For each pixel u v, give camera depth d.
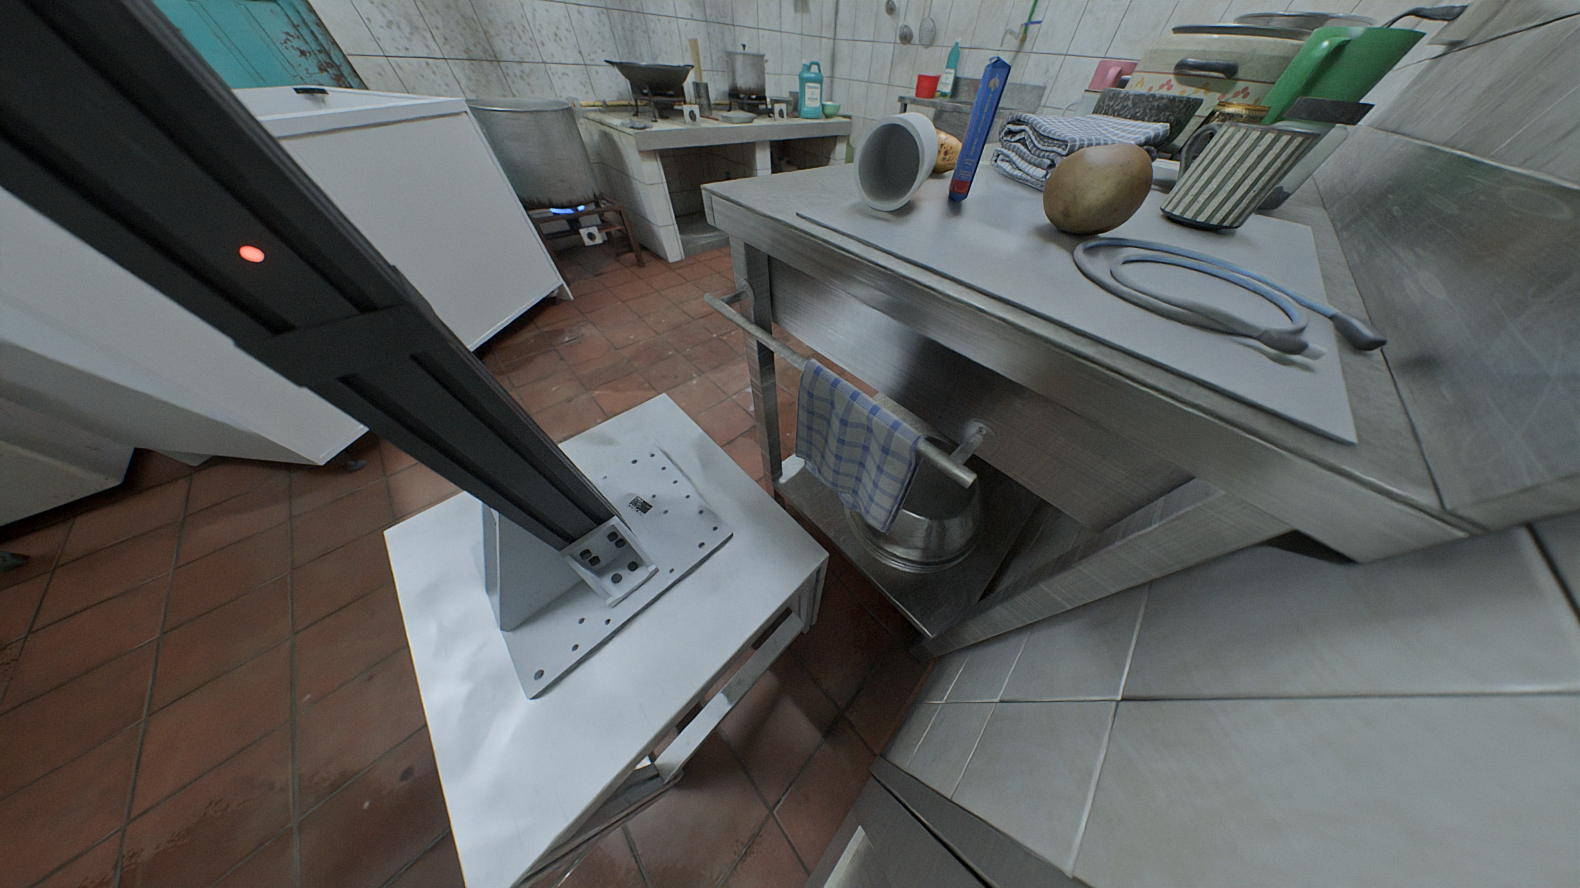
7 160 0.096
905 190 0.380
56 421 0.818
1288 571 0.209
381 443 1.048
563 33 1.594
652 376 1.344
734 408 1.259
